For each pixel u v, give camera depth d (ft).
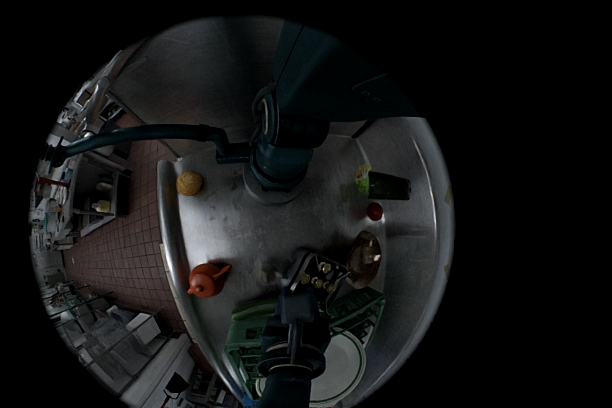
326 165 0.991
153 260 4.197
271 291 1.012
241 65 0.321
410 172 0.394
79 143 0.203
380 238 0.908
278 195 0.872
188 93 0.449
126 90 0.229
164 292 4.135
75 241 5.282
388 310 0.652
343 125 0.781
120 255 4.410
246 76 0.402
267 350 0.304
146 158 4.382
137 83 0.230
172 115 0.578
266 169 0.629
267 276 0.950
